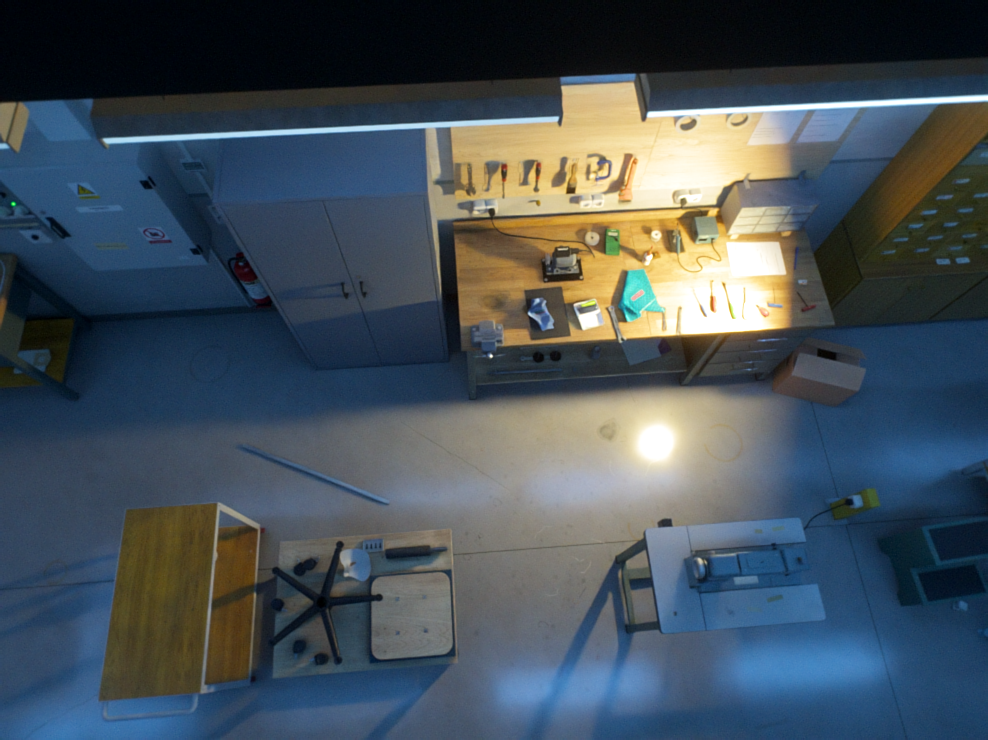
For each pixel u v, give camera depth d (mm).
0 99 982
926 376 4376
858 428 4225
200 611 3047
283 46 935
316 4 879
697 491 4048
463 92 1787
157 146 3009
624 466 4104
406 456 4110
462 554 3879
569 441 4163
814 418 4248
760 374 4282
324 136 2821
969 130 2963
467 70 999
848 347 4107
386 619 3104
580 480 4065
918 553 3592
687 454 4140
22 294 3819
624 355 4200
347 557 3219
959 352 4450
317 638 3118
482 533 3929
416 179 2737
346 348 4037
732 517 3988
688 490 4049
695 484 4065
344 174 2742
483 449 4135
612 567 3862
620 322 3495
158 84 979
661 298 3556
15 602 3739
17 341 3750
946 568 3664
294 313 3581
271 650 3659
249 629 3608
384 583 3168
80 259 3772
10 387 4254
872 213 3692
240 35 913
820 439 4192
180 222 3220
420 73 997
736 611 2947
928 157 3229
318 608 3082
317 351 4045
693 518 3982
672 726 3539
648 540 3066
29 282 3828
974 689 3631
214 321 4464
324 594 3107
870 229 3719
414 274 3306
